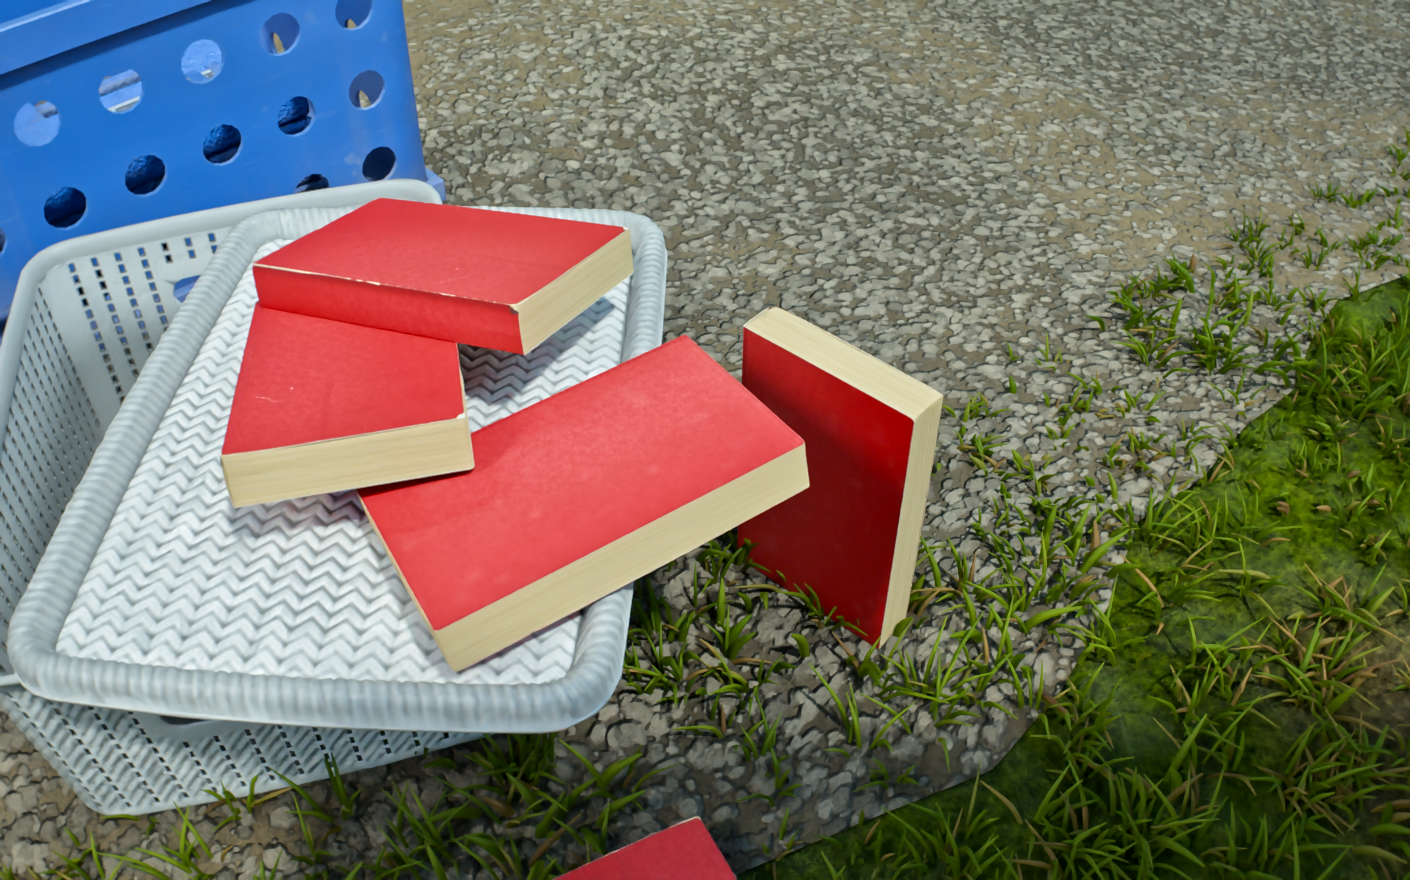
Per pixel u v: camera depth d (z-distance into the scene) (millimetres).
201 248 784
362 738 608
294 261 630
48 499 678
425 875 584
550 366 657
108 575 532
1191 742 634
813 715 667
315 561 547
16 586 595
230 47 843
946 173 1113
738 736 655
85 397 788
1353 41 1421
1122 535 746
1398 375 896
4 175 764
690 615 694
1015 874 574
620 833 608
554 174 1089
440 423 527
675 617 716
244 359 587
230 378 641
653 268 706
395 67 956
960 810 626
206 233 779
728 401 564
